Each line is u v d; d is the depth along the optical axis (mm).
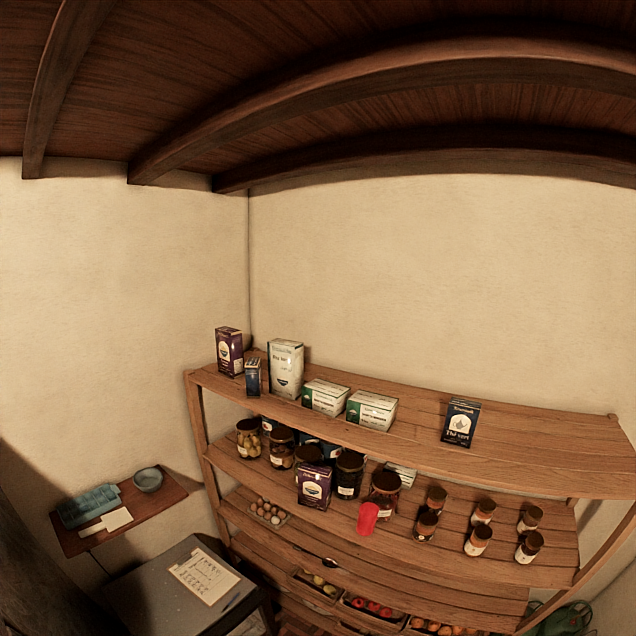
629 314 496
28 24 114
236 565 1396
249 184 1052
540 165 617
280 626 1053
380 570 870
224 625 615
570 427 568
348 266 1094
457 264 854
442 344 924
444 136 603
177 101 493
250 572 1504
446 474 537
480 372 851
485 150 551
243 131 546
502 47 202
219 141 590
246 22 275
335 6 243
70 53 177
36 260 612
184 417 1154
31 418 602
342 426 765
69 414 725
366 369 1116
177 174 997
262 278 1364
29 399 603
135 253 911
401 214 938
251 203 1335
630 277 481
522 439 586
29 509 523
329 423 782
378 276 1029
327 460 1128
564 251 627
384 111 575
